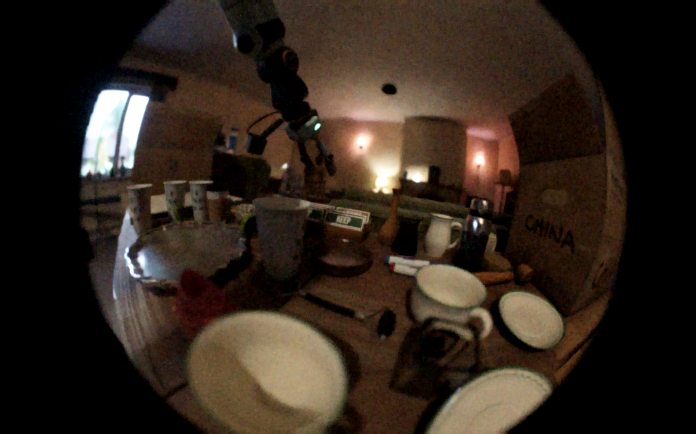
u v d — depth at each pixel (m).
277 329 0.077
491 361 0.061
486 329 0.073
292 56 0.136
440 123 2.965
